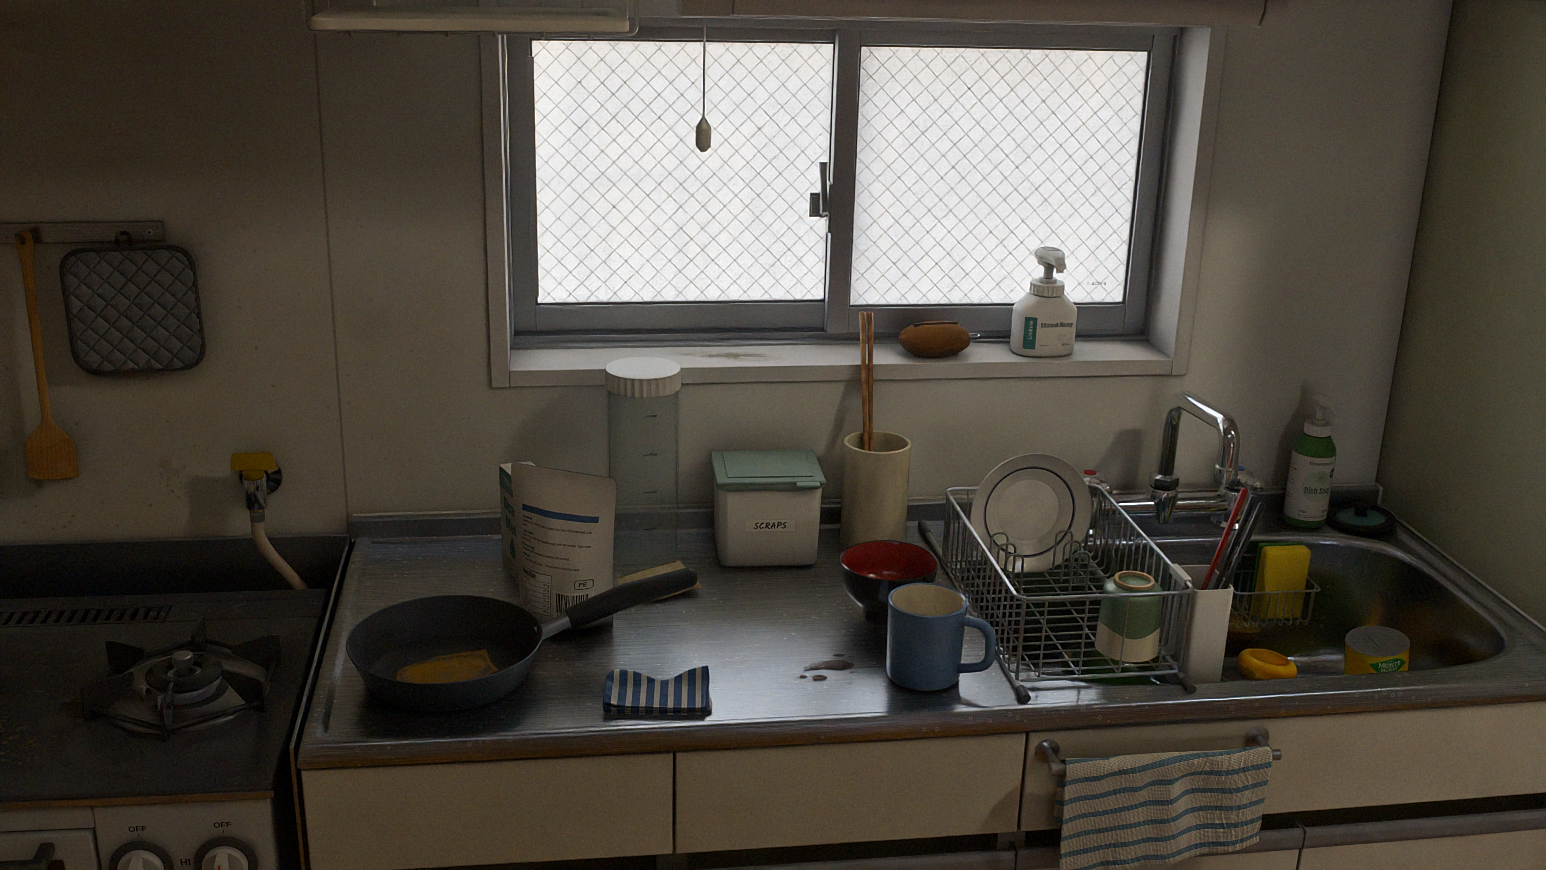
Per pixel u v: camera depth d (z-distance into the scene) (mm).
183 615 1798
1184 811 1572
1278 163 1933
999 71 1942
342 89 1739
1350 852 1680
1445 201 1928
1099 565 1985
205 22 1692
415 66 1742
